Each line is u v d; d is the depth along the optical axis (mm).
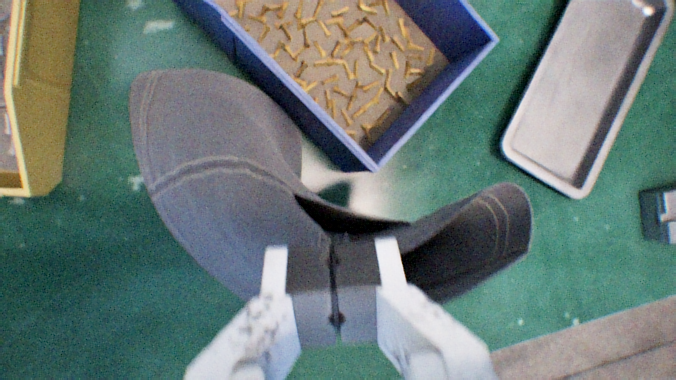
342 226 258
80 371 290
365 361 331
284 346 96
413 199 335
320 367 324
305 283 97
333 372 326
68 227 286
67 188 285
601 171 368
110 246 291
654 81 377
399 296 92
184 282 302
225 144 196
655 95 377
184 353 303
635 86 354
